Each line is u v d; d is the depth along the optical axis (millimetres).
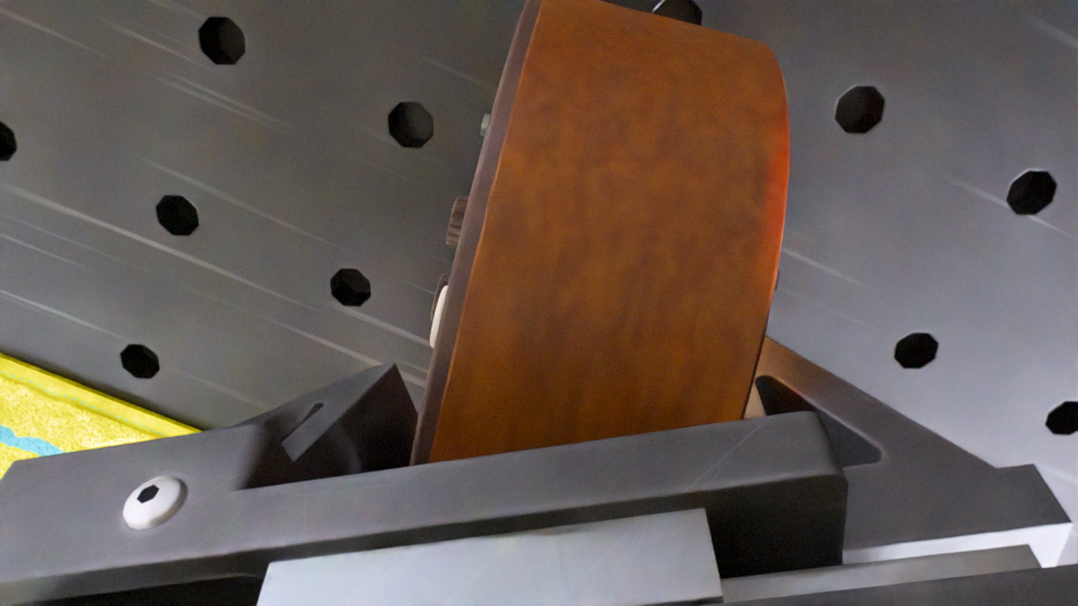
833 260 208
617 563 62
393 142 202
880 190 200
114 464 80
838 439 99
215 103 201
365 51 193
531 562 64
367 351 227
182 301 224
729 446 66
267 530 69
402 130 213
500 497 66
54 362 235
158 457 80
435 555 66
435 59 193
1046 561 84
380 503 69
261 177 208
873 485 88
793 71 190
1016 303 210
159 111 202
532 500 65
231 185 209
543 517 65
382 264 216
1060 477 231
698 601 58
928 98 191
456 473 70
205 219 214
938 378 221
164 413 240
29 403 239
